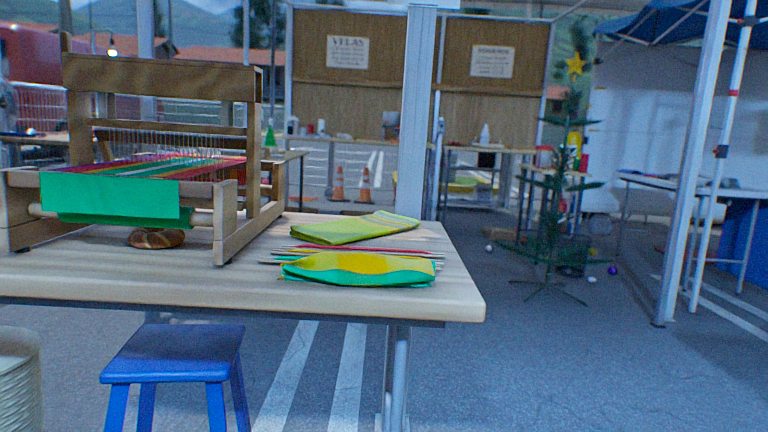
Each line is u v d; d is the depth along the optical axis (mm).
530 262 4004
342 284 848
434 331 2536
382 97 5119
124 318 2468
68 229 1068
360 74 5079
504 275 3598
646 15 3984
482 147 4594
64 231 1055
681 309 3112
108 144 1161
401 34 5007
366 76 5082
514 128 5173
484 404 1897
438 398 1917
